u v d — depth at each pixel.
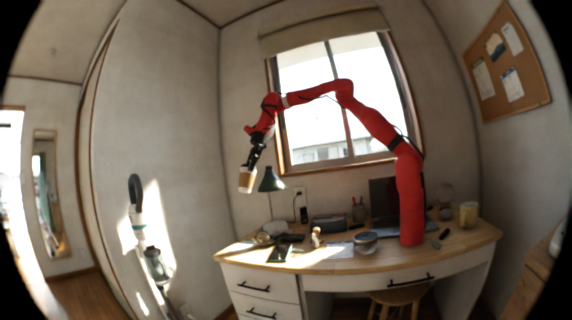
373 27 0.912
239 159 1.295
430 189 0.839
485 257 0.293
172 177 0.906
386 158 1.031
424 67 0.831
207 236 1.060
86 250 1.060
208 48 1.272
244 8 1.223
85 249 1.051
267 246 0.770
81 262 0.916
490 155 0.577
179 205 0.916
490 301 0.279
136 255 0.586
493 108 0.482
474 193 0.705
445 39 0.739
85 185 0.713
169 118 0.925
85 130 0.707
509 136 0.390
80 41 0.657
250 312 0.592
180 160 0.977
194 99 1.126
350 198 1.020
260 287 0.610
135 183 0.543
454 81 0.751
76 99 1.161
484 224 0.380
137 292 0.503
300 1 1.122
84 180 0.731
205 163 1.170
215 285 0.990
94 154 0.489
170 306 0.543
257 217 1.243
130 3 0.537
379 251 0.542
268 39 1.186
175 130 0.963
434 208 0.759
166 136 0.898
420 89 0.854
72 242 0.898
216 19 1.282
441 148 0.813
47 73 0.556
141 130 0.745
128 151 0.665
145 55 0.740
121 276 0.466
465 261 0.333
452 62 0.742
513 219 0.331
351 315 0.858
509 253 0.293
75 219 1.044
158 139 0.845
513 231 0.310
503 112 0.404
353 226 0.818
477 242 0.318
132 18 0.591
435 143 0.829
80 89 1.200
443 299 0.558
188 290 0.788
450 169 0.788
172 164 0.918
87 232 1.156
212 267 1.021
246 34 1.296
